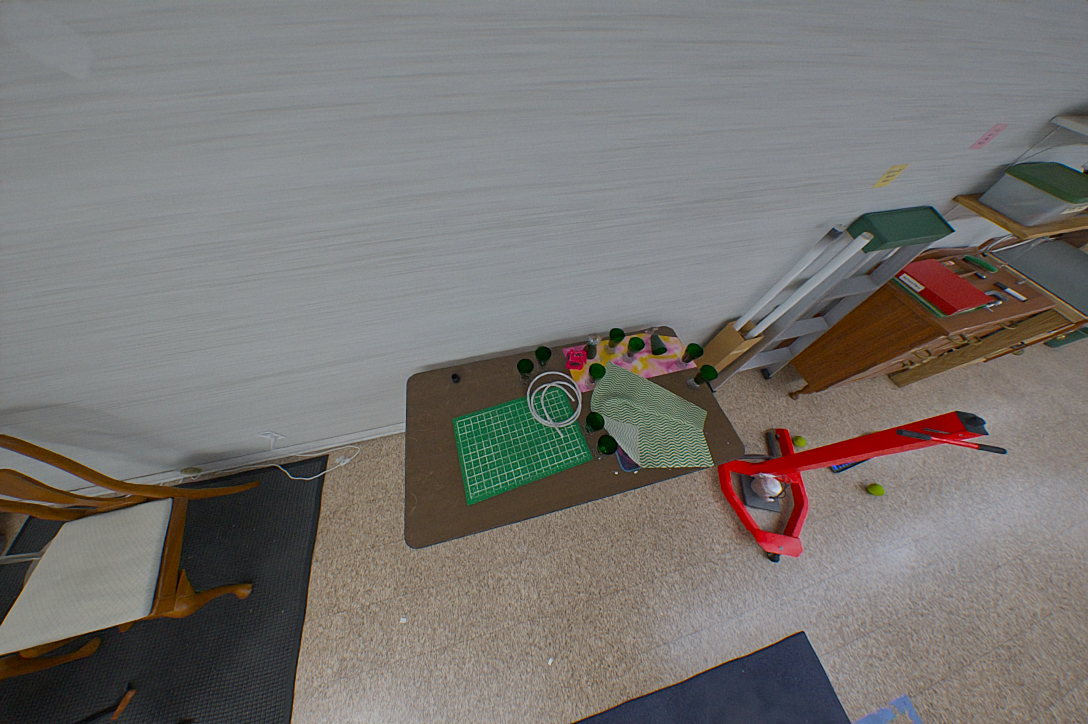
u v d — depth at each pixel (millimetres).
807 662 1181
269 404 1165
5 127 382
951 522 1487
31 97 367
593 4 431
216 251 607
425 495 895
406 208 631
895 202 1013
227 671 1132
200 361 868
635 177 697
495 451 971
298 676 1137
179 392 967
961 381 1993
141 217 520
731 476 1614
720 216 873
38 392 810
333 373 1088
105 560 973
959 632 1233
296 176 530
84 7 323
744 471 1552
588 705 1113
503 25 429
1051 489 1580
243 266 650
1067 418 1838
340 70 428
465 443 984
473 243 749
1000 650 1194
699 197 794
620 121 583
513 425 1023
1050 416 1845
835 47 551
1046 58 660
